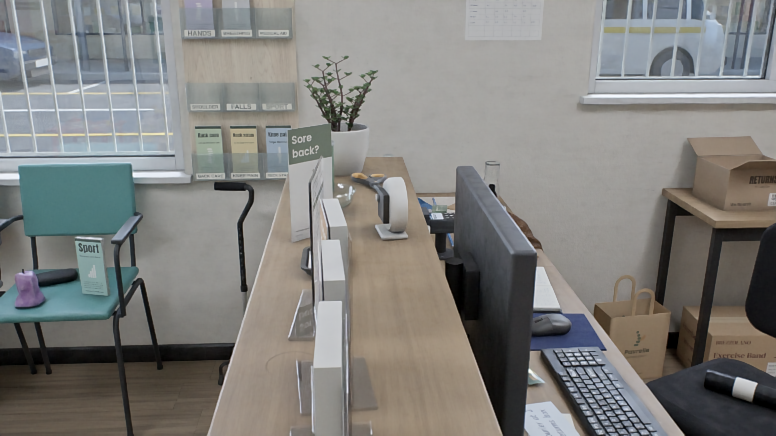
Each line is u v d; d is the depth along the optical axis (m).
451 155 2.817
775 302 2.019
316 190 0.919
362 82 2.707
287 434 0.729
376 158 1.942
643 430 1.273
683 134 2.844
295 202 1.271
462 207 1.450
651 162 2.873
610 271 3.017
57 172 2.642
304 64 2.674
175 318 2.973
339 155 1.718
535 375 1.473
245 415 0.762
